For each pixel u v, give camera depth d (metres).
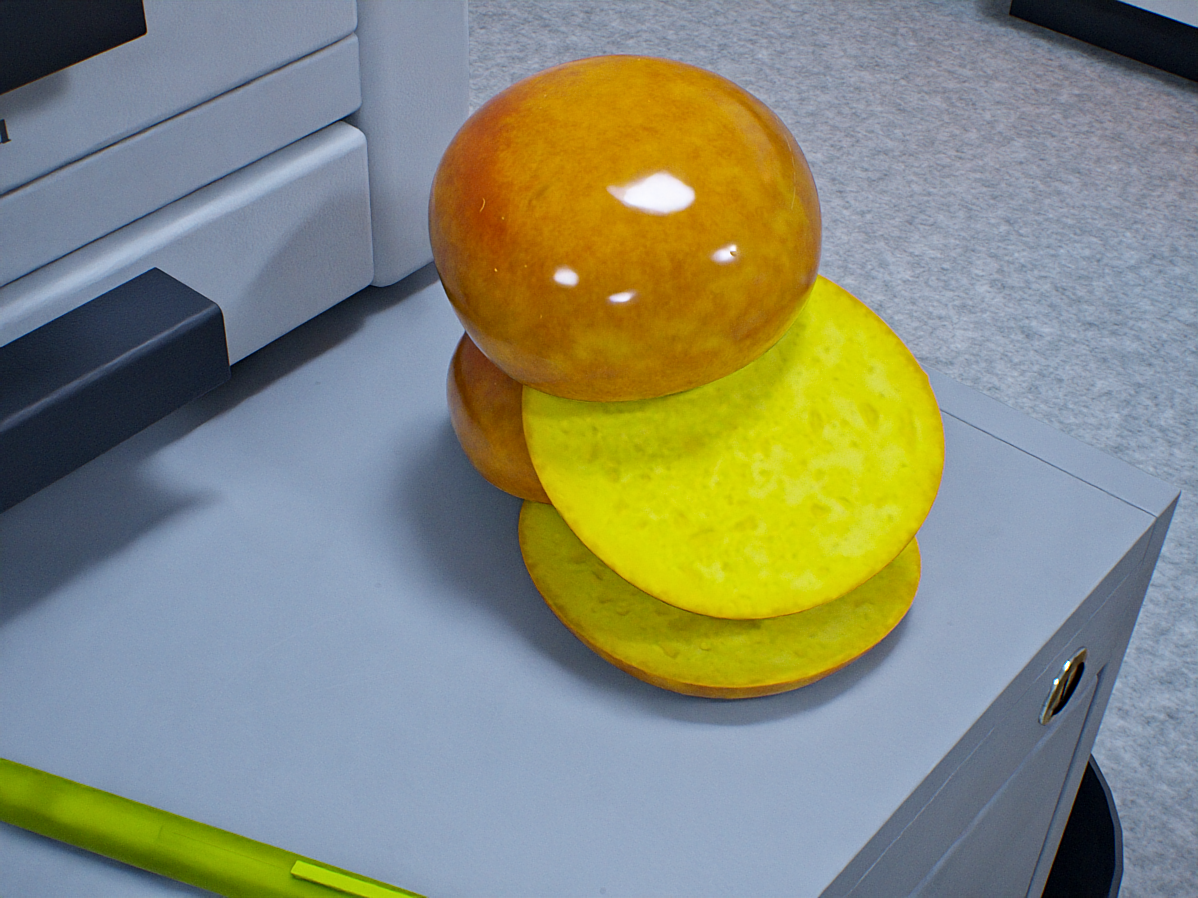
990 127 2.088
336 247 0.501
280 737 0.406
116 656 0.424
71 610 0.435
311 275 0.497
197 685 0.418
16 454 0.403
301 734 0.407
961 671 0.430
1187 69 2.193
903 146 2.045
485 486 0.477
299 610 0.438
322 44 0.461
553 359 0.396
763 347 0.409
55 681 0.417
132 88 0.416
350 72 0.481
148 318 0.430
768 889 0.378
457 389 0.461
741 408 0.421
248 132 0.461
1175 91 2.174
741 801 0.397
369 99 0.490
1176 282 1.846
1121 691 1.393
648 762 0.404
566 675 0.424
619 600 0.428
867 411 0.425
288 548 0.455
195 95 0.433
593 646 0.418
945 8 2.331
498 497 0.473
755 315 0.399
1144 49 2.218
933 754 0.409
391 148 0.503
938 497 0.480
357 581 0.447
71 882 0.373
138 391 0.426
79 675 0.419
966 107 2.123
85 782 0.394
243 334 0.486
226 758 0.401
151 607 0.437
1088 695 0.514
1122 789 1.316
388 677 0.422
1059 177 2.004
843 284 1.821
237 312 0.480
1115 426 1.654
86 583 0.443
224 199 0.460
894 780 0.403
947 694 0.424
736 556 0.405
